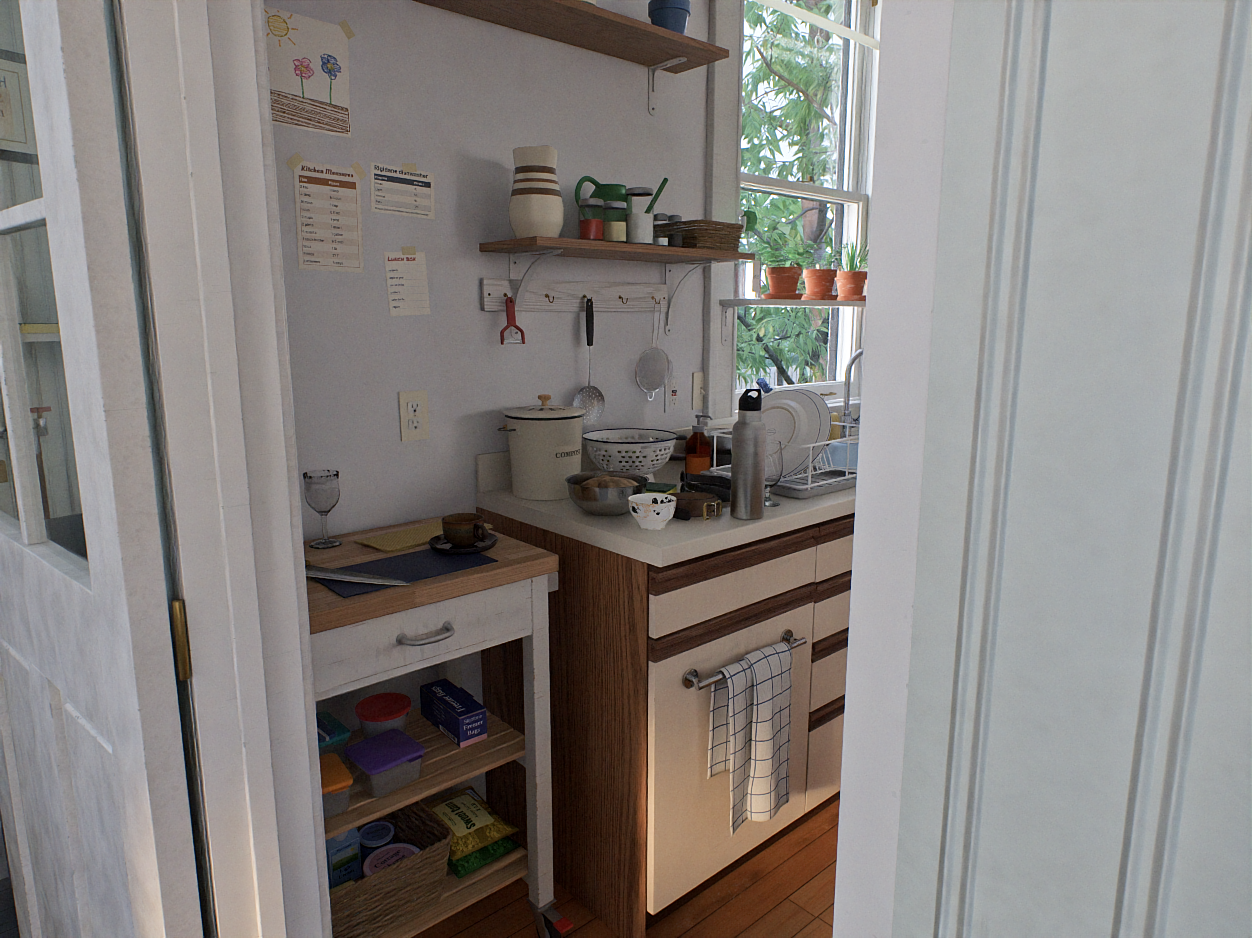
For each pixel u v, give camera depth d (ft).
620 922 5.762
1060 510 0.591
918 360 0.664
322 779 4.782
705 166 7.832
